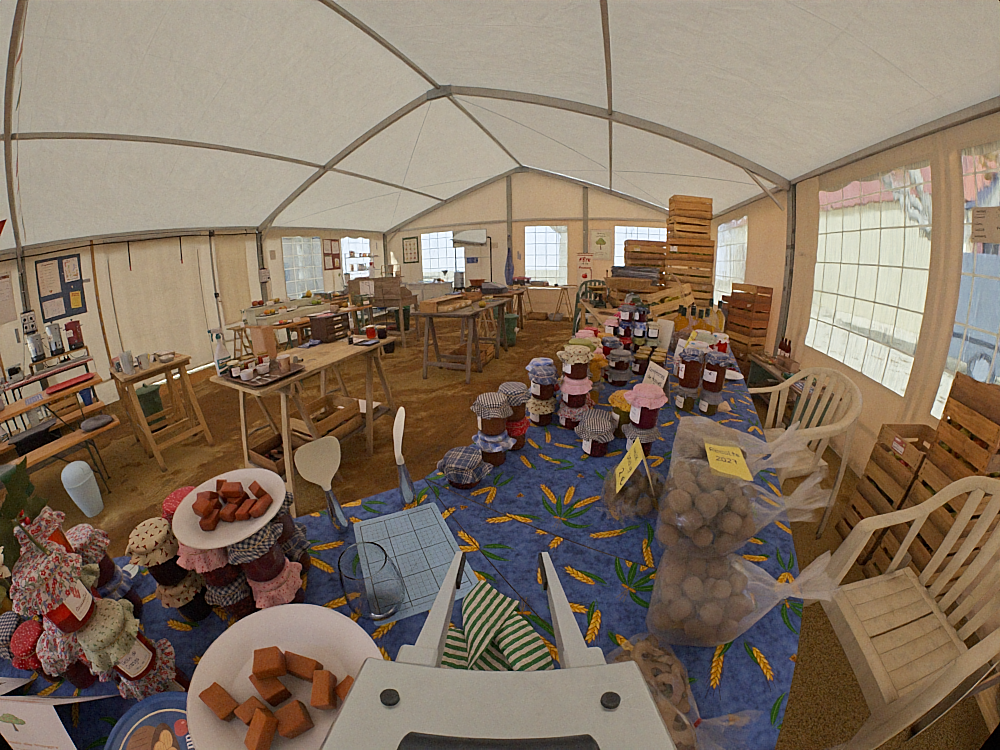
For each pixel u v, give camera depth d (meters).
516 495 0.664
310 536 0.519
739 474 0.404
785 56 0.925
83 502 0.956
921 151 0.677
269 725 0.109
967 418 0.413
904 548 0.430
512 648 0.315
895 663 0.223
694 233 3.358
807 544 1.057
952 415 0.487
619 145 3.641
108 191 1.803
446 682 0.072
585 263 6.900
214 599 0.290
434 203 7.586
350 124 3.308
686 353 0.952
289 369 1.497
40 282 1.546
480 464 0.686
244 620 0.193
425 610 0.396
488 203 7.292
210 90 1.680
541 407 0.929
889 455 0.816
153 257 3.094
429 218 7.885
